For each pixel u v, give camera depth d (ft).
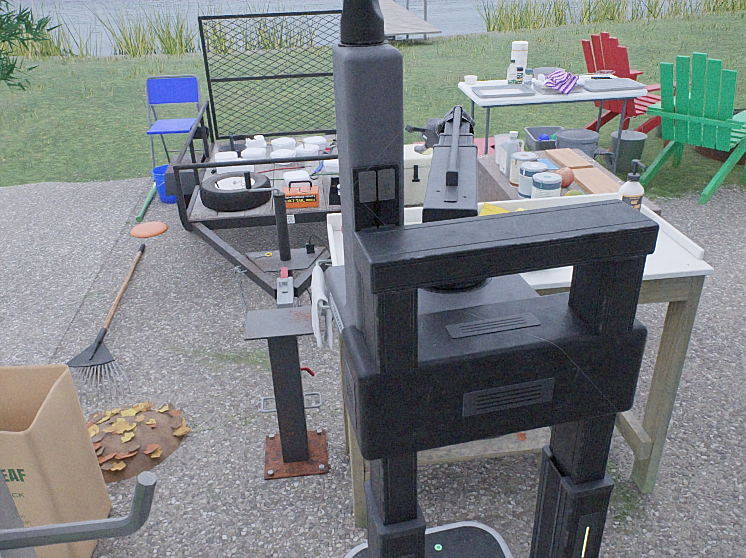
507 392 3.274
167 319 11.279
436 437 3.310
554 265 2.985
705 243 13.262
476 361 3.144
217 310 11.498
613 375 3.400
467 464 8.008
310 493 7.673
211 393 9.412
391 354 3.019
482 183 9.926
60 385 6.432
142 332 10.932
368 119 2.845
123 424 8.465
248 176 9.345
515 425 3.403
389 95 2.818
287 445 7.959
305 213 11.665
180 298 11.922
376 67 2.749
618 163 17.084
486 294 3.727
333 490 7.703
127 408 9.171
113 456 8.069
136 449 8.173
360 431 3.220
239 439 8.534
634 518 7.204
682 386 9.217
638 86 14.857
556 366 3.276
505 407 3.320
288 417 7.754
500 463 8.005
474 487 7.675
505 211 7.141
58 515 6.271
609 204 3.248
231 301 11.765
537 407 3.379
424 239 2.950
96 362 9.861
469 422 3.315
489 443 7.105
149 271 12.930
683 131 15.517
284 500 7.590
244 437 8.565
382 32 2.865
